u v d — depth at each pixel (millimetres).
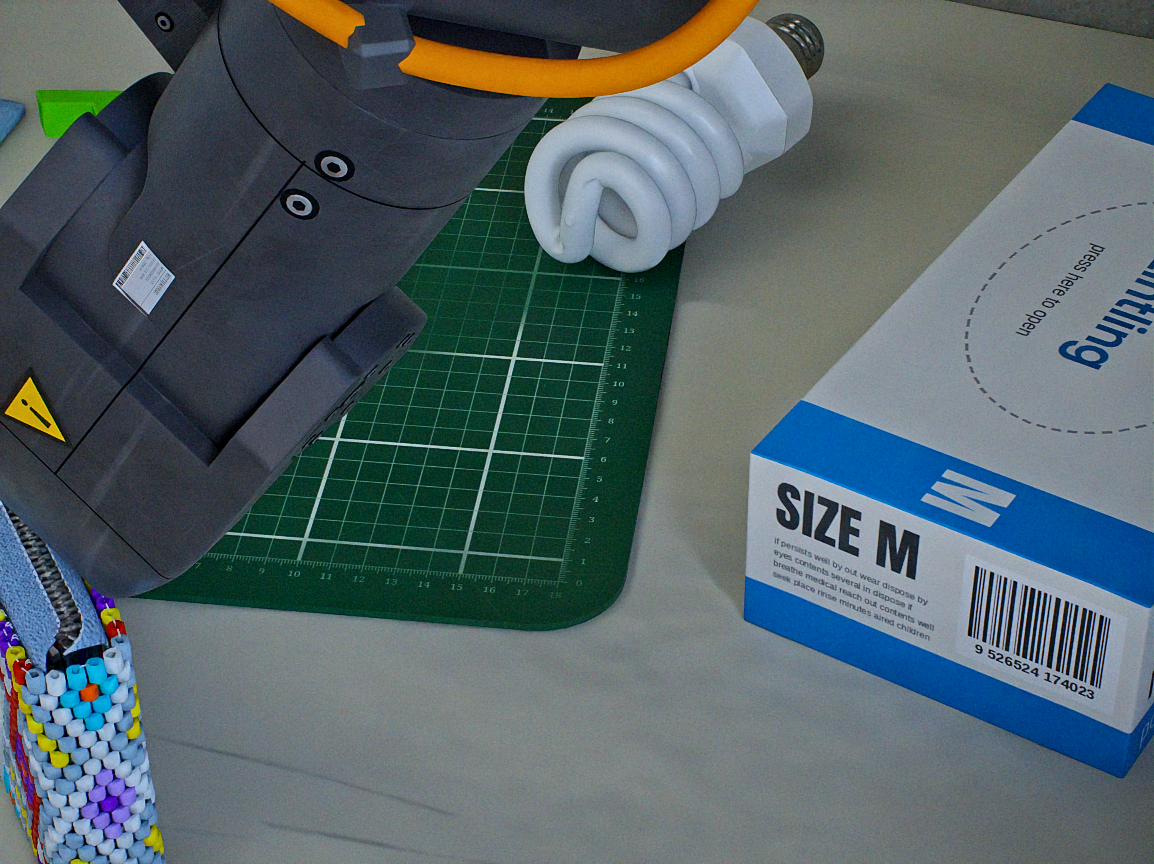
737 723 802
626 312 954
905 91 1072
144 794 728
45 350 624
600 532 863
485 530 864
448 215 582
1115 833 767
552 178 958
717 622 835
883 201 1013
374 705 809
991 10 1120
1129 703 764
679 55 500
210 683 817
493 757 792
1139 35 1112
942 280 861
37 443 646
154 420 618
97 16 1123
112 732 703
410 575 848
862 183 1022
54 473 649
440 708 808
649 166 938
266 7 542
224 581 846
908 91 1072
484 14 512
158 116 589
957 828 769
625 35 524
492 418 908
